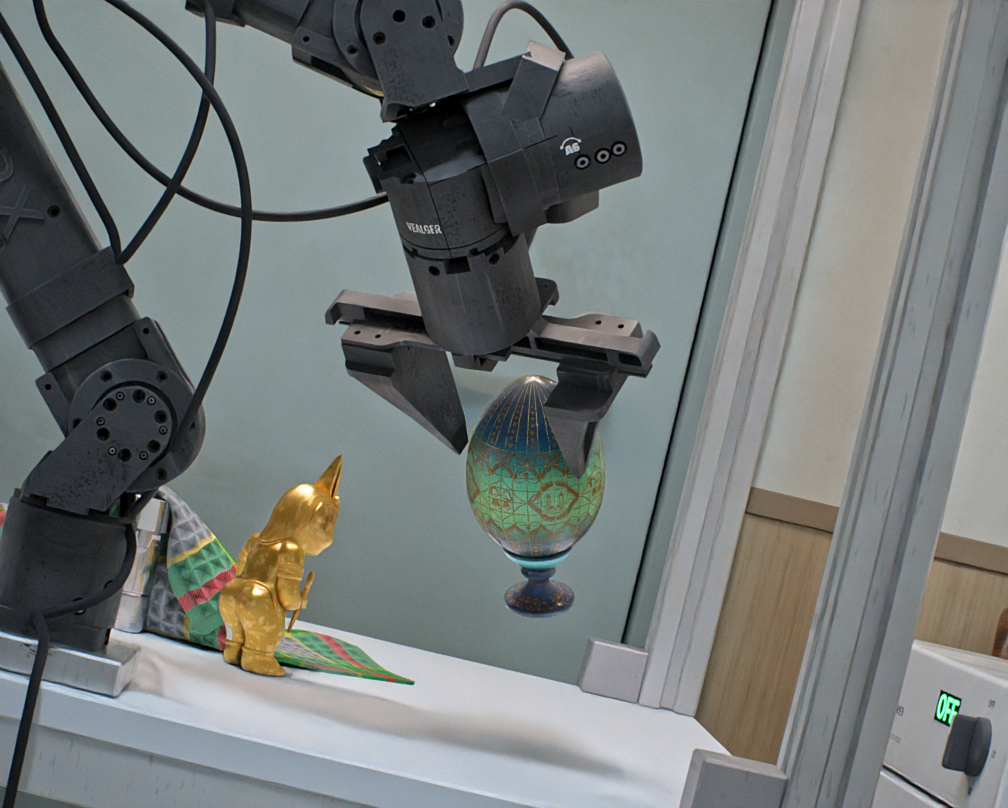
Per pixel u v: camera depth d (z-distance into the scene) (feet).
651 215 6.136
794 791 3.394
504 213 3.517
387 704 4.143
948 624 6.305
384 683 4.464
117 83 6.010
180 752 3.347
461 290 3.592
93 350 3.447
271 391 6.049
